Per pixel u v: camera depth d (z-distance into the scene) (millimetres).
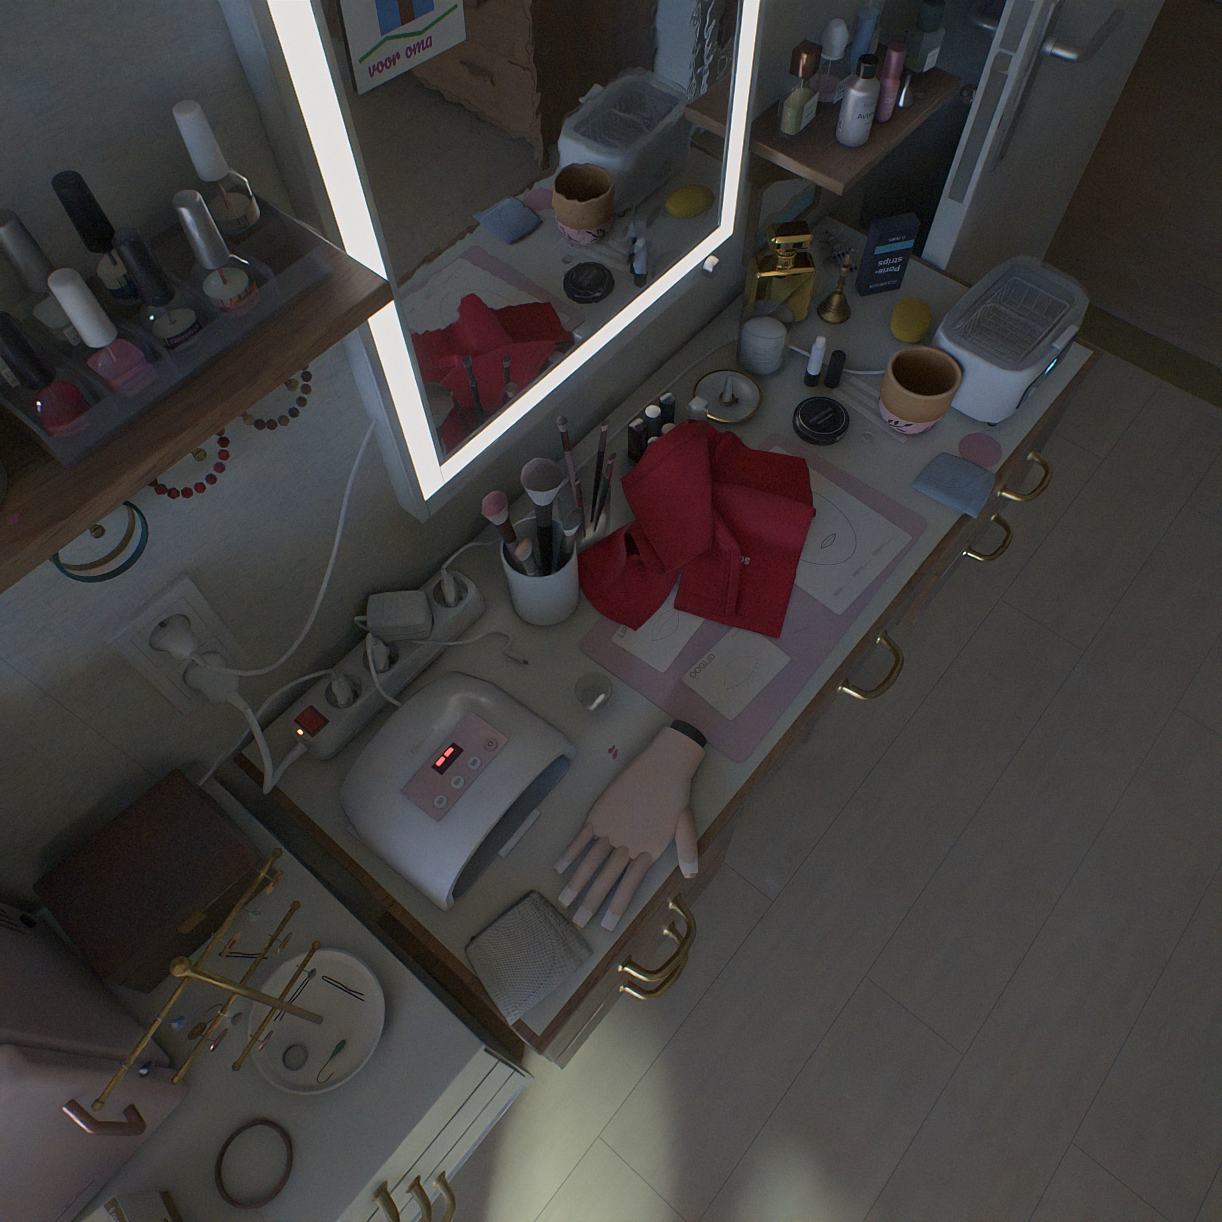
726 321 1316
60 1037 664
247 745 1041
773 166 1150
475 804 892
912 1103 1518
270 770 877
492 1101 1124
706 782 991
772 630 1072
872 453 1201
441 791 896
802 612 1087
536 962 894
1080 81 1470
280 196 670
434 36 646
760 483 1168
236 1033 840
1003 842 1722
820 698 1038
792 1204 1452
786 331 1235
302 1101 813
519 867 949
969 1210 1447
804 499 1160
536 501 977
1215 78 2839
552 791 988
